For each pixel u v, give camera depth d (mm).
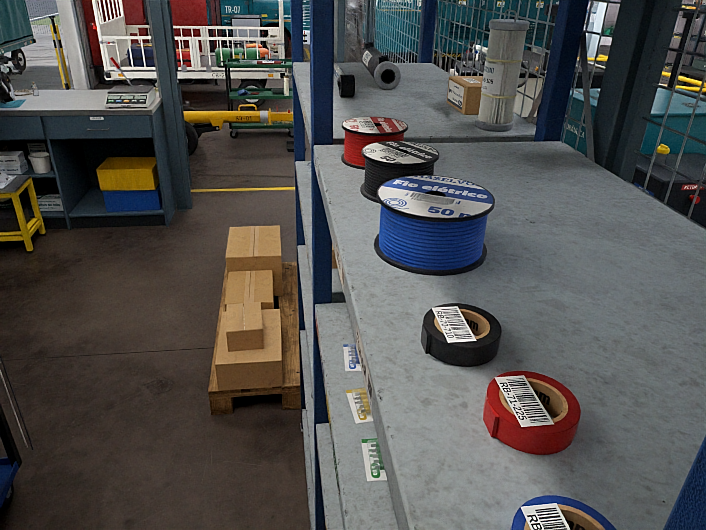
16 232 3833
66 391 2652
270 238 3253
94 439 2391
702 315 493
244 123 6660
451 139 1003
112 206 4232
